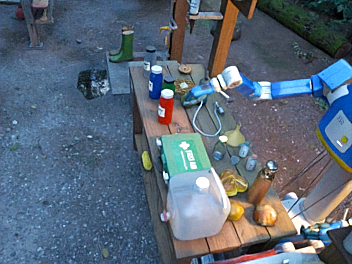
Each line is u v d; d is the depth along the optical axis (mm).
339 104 1304
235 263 1175
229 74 1182
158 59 3670
